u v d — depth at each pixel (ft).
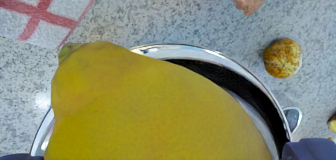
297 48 1.570
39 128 1.183
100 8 1.121
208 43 1.443
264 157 0.308
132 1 1.158
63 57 0.302
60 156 0.284
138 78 0.292
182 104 0.280
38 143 1.175
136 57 0.314
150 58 0.319
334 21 1.752
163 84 0.287
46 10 0.869
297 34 1.680
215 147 0.274
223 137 0.282
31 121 1.278
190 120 0.275
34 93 1.208
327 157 0.305
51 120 1.208
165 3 1.222
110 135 0.268
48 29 0.898
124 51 0.311
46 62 1.154
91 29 1.153
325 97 2.226
